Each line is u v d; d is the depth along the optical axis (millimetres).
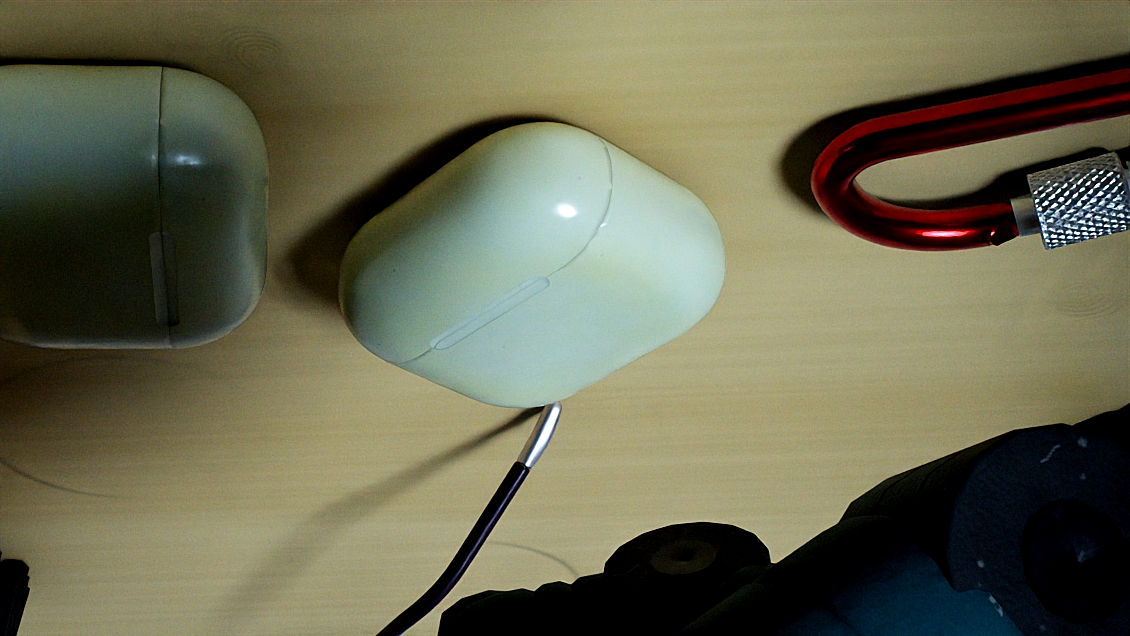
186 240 220
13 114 210
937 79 230
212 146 212
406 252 235
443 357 247
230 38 220
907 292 275
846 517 115
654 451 320
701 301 240
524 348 246
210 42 221
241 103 219
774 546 358
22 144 209
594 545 355
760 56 225
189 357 288
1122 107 221
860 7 217
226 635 394
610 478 329
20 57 222
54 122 210
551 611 144
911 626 97
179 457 318
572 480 330
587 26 219
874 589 98
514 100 232
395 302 239
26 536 346
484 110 233
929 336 286
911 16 219
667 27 220
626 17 218
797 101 233
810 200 253
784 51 224
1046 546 99
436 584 304
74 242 220
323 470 324
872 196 244
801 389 301
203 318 237
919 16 219
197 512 338
